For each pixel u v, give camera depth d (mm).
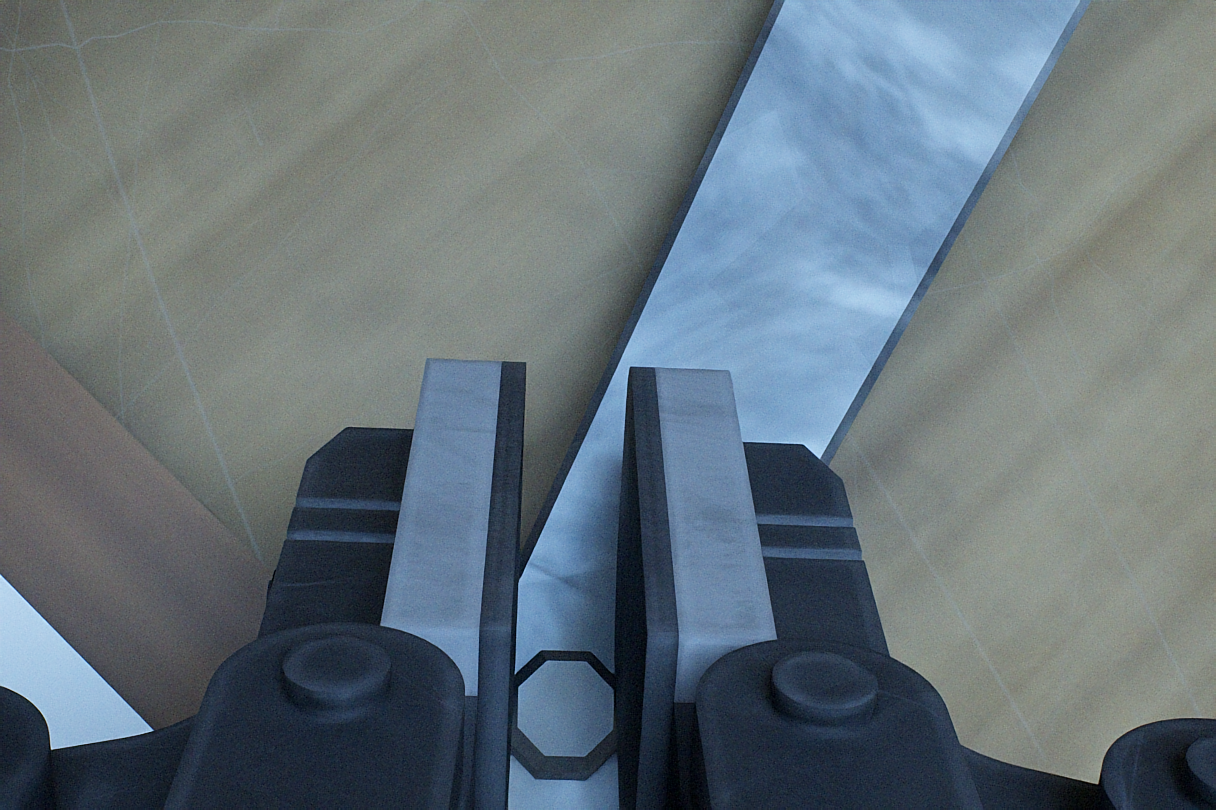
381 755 87
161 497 146
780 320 147
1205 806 86
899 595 153
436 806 84
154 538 145
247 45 162
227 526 150
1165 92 168
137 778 92
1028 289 161
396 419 154
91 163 158
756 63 154
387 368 155
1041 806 94
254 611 144
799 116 153
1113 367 160
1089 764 150
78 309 154
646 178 161
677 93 164
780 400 145
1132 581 154
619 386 144
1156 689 152
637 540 112
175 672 142
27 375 148
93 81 160
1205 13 170
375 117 161
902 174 152
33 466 146
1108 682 152
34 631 142
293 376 154
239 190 158
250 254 157
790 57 155
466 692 100
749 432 144
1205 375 160
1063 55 168
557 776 133
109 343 154
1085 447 157
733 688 93
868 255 149
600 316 157
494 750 102
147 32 162
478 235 159
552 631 138
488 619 99
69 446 147
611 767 135
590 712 131
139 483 146
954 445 157
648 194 161
